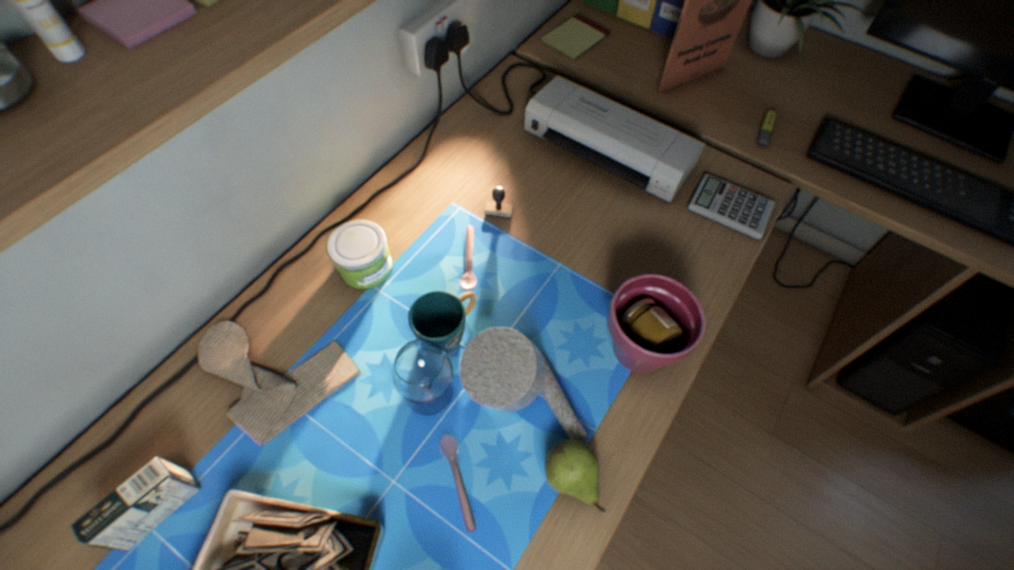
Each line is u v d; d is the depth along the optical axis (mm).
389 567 716
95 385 791
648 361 777
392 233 1004
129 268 742
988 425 1556
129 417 799
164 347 866
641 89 1253
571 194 1074
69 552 709
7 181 428
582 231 1027
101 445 776
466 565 721
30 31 523
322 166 968
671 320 817
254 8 561
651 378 875
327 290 934
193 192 768
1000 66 1113
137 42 521
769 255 1932
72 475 759
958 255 1046
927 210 1095
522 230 1022
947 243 1052
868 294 1582
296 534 643
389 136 1091
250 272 947
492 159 1115
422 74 1082
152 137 471
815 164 1150
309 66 831
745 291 1847
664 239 1026
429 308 863
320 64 848
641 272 983
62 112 470
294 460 782
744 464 1538
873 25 1197
